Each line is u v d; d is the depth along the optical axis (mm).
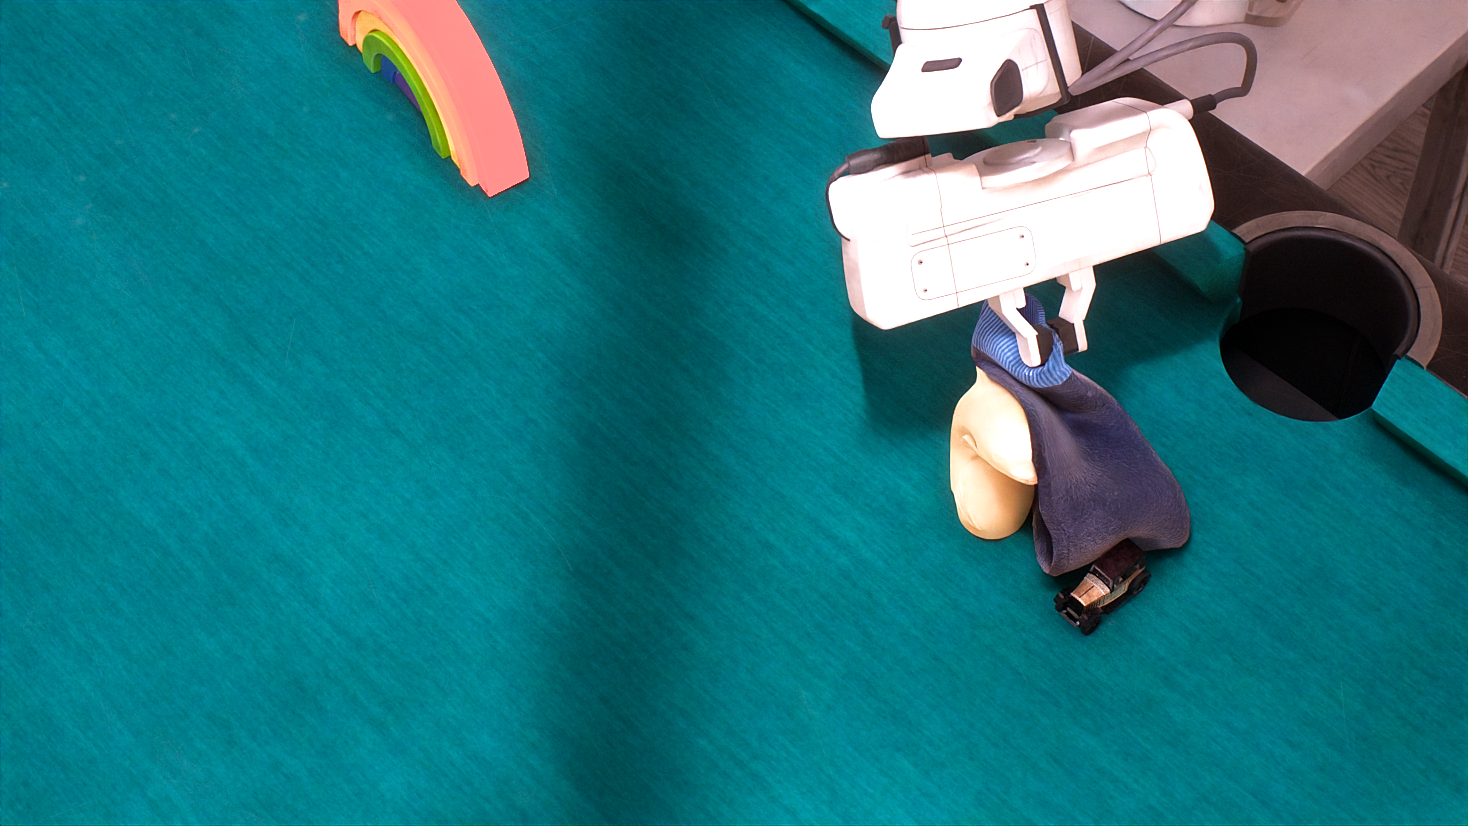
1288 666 1346
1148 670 1350
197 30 1719
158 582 1420
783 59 1673
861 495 1438
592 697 1358
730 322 1527
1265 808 1290
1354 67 1800
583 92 1662
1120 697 1340
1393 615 1363
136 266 1579
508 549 1425
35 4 1745
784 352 1510
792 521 1428
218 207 1609
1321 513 1412
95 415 1502
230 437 1487
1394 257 1478
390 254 1576
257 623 1399
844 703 1347
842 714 1343
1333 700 1330
